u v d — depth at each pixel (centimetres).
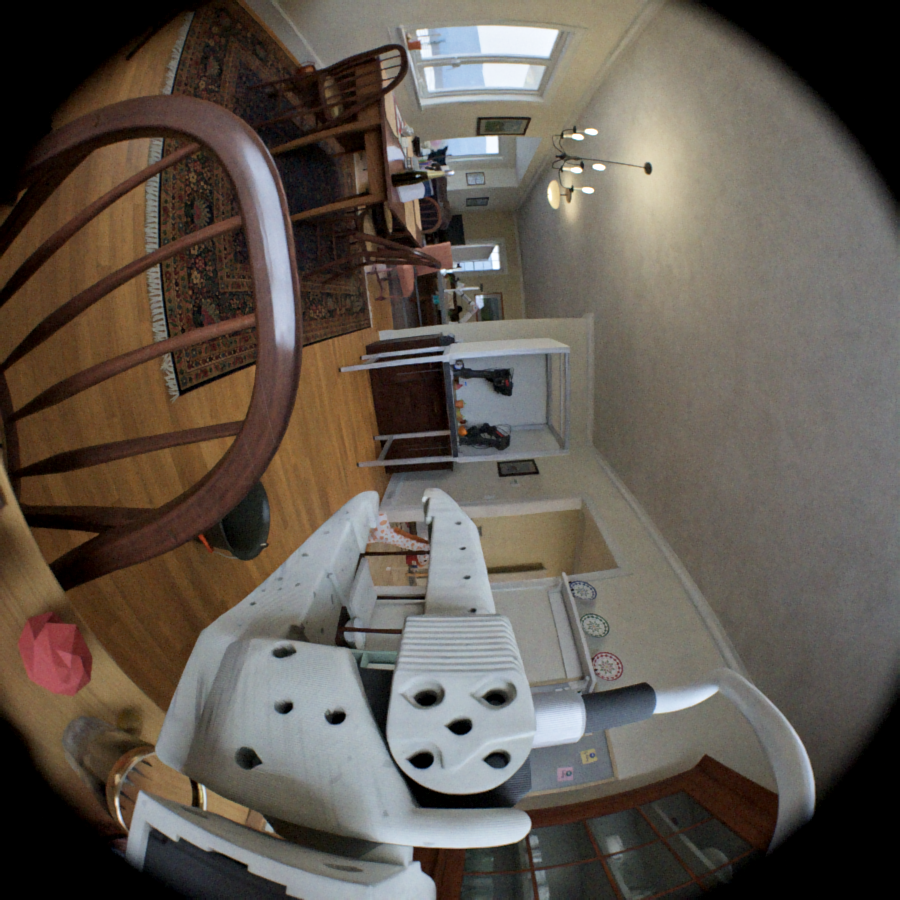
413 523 493.9
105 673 13.8
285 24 85.5
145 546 23.4
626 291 285.3
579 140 278.8
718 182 116.7
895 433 47.4
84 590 54.9
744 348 142.8
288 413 26.2
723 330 159.2
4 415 19.1
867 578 56.5
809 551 97.0
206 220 107.0
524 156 446.6
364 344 358.5
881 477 55.4
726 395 167.2
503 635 5.2
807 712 65.2
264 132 131.2
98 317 64.0
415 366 368.6
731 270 136.7
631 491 329.0
